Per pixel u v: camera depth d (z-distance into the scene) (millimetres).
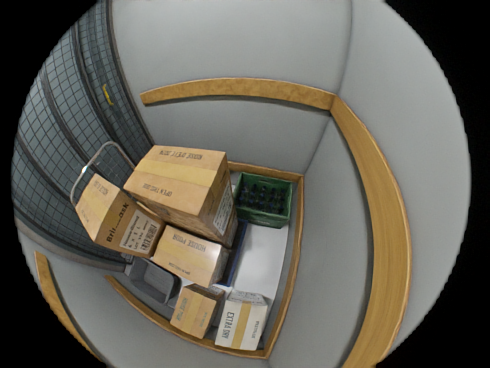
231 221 614
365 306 93
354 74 249
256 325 382
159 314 437
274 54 368
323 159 577
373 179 202
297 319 295
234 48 377
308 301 310
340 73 328
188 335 331
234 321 401
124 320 197
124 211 327
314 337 149
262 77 471
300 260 556
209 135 841
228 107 643
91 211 250
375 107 191
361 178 270
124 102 605
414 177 89
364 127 243
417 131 72
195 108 686
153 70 484
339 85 374
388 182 151
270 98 547
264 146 803
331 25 166
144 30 245
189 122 783
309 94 454
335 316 151
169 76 522
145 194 286
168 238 512
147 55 393
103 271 470
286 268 717
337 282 229
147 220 443
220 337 333
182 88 566
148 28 242
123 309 273
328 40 232
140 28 223
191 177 312
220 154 356
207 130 809
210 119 733
